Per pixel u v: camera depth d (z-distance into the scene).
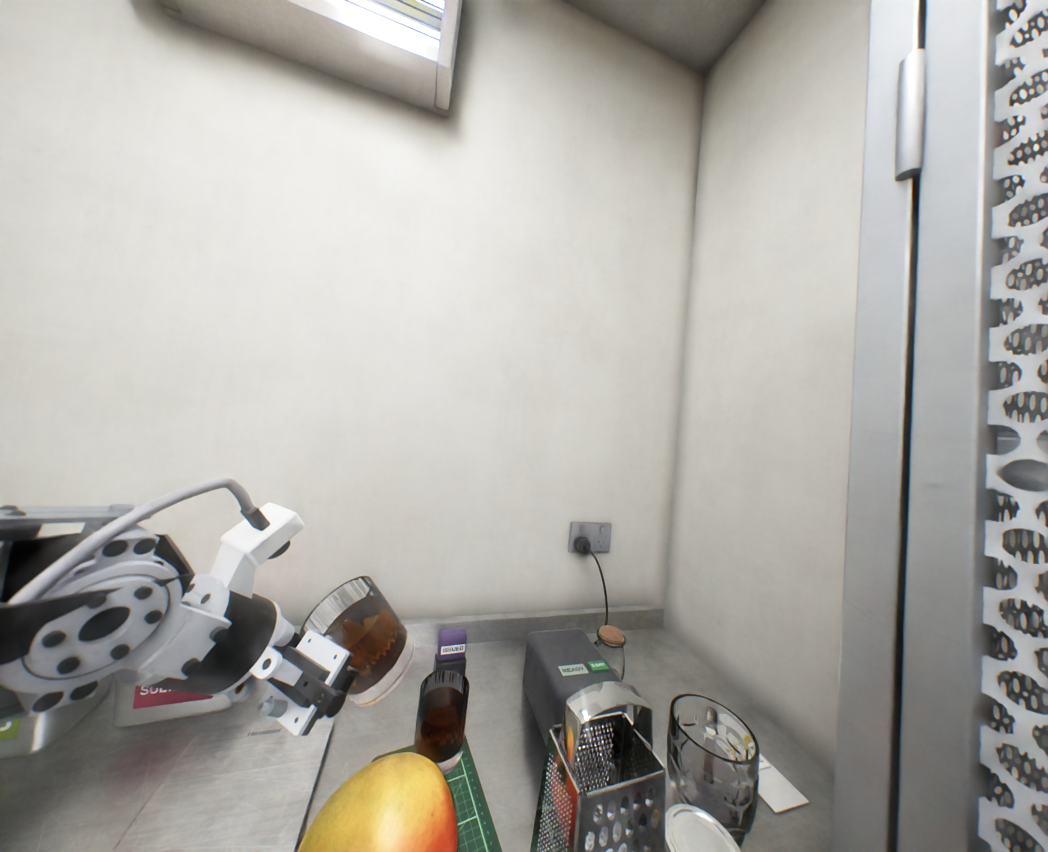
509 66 0.801
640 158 0.905
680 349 0.928
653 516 0.887
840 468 0.555
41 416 0.546
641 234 0.899
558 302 0.823
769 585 0.641
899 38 0.222
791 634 0.595
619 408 0.865
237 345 0.627
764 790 0.458
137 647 0.160
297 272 0.659
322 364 0.668
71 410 0.557
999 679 0.261
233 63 0.637
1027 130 0.173
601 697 0.294
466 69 0.770
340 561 0.668
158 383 0.592
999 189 0.184
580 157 0.851
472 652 0.678
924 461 0.188
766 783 0.468
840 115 0.618
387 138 0.715
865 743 0.197
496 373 0.772
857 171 0.581
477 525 0.750
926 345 0.193
